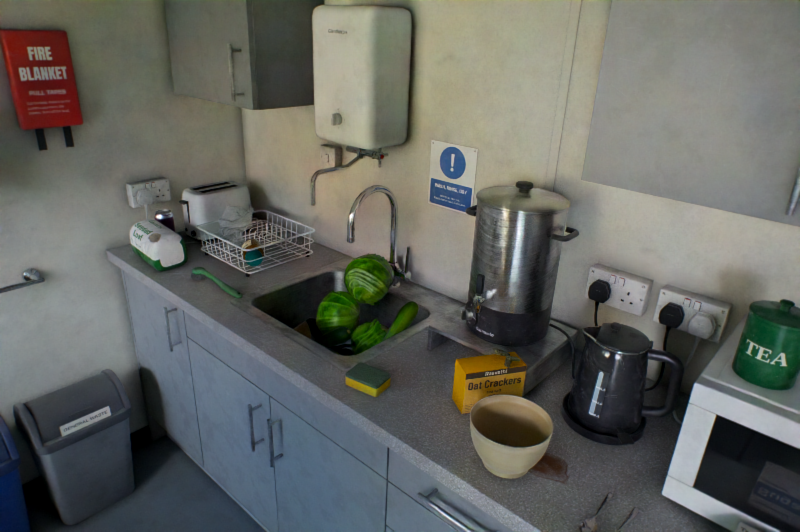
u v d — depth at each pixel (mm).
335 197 2071
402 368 1433
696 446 981
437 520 1240
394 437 1196
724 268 1243
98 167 1971
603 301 1392
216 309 1683
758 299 1214
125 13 1890
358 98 1594
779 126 856
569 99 1375
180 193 2229
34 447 1843
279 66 1781
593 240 1434
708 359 1321
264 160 2310
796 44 815
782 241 1155
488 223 1322
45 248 1920
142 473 2279
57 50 1740
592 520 997
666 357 1150
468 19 1501
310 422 1494
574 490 1075
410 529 1319
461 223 1707
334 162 1970
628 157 1021
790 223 881
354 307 1763
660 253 1329
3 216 1799
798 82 825
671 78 938
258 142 2304
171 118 2113
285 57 1787
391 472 1307
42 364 2026
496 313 1381
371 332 1644
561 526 995
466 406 1268
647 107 976
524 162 1506
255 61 1714
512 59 1448
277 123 2184
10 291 1878
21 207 1829
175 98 2102
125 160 2033
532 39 1397
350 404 1290
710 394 940
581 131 1377
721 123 907
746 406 906
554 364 1438
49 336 2015
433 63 1616
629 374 1153
